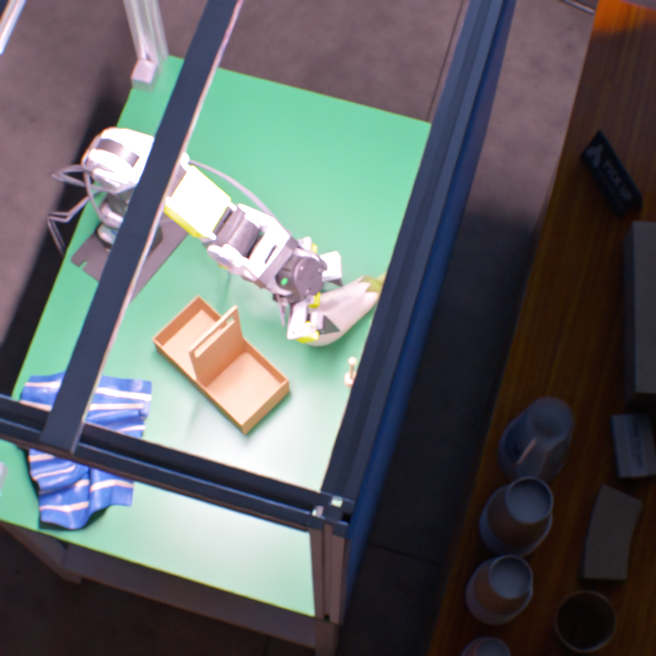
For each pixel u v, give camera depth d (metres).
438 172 1.529
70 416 1.410
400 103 3.195
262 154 2.311
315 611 1.991
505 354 2.676
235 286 2.232
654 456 1.917
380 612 2.801
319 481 2.123
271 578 2.072
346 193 2.287
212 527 2.099
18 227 3.092
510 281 3.045
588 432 1.950
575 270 2.033
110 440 1.418
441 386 2.964
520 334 2.000
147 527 2.099
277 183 2.293
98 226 2.258
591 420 1.956
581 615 1.862
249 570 2.077
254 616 2.572
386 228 2.265
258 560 2.082
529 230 3.086
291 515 1.391
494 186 3.123
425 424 2.935
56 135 3.170
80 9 3.286
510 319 2.944
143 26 2.224
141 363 2.188
